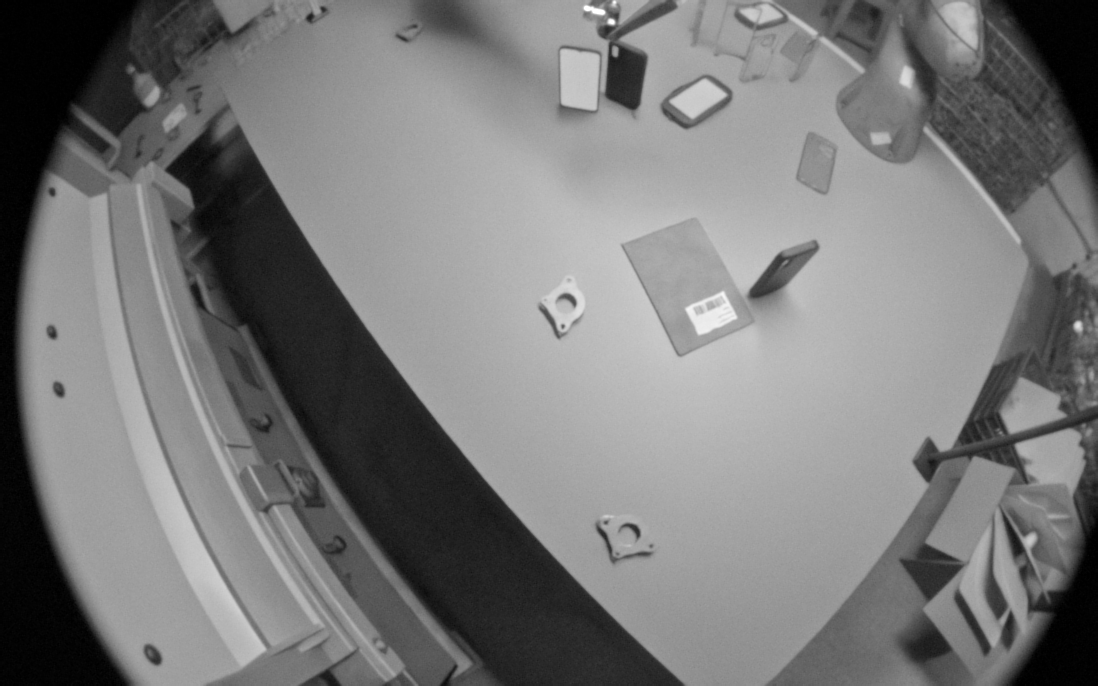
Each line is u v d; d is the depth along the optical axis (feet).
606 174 2.951
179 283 2.012
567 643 4.491
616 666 4.411
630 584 2.310
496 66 3.237
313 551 1.664
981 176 5.630
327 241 2.839
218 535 1.421
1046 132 3.856
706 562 2.335
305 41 3.455
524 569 4.717
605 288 2.741
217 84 4.174
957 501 3.959
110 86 5.516
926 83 2.438
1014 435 1.645
